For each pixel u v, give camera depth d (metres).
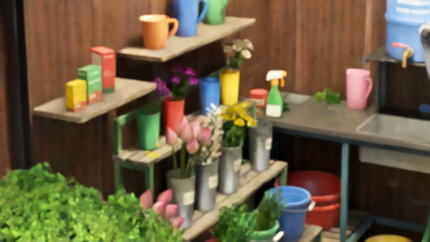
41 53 3.492
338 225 5.043
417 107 4.957
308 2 5.127
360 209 5.249
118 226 2.577
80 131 3.772
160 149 4.021
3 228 2.476
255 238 4.151
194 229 3.962
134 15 4.025
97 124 3.865
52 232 2.442
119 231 2.480
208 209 4.136
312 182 5.249
